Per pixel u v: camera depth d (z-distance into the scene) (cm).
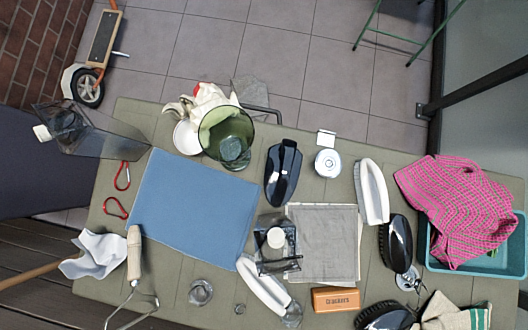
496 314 43.5
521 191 46.4
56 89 101.7
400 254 39.9
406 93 105.1
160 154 46.6
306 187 46.7
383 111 104.2
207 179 46.5
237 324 43.9
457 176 42.7
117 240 45.4
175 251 45.4
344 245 44.9
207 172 46.7
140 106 49.0
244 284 44.8
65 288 53.8
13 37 79.7
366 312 43.8
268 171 42.3
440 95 93.0
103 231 45.9
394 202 46.2
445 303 42.8
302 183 46.8
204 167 46.9
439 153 89.8
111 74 107.0
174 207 46.0
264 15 109.9
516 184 46.6
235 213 45.7
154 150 46.7
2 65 78.0
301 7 110.4
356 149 47.6
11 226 81.6
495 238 40.5
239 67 106.8
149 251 45.4
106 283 44.7
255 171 47.1
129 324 34.2
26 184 62.4
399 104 104.5
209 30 109.2
